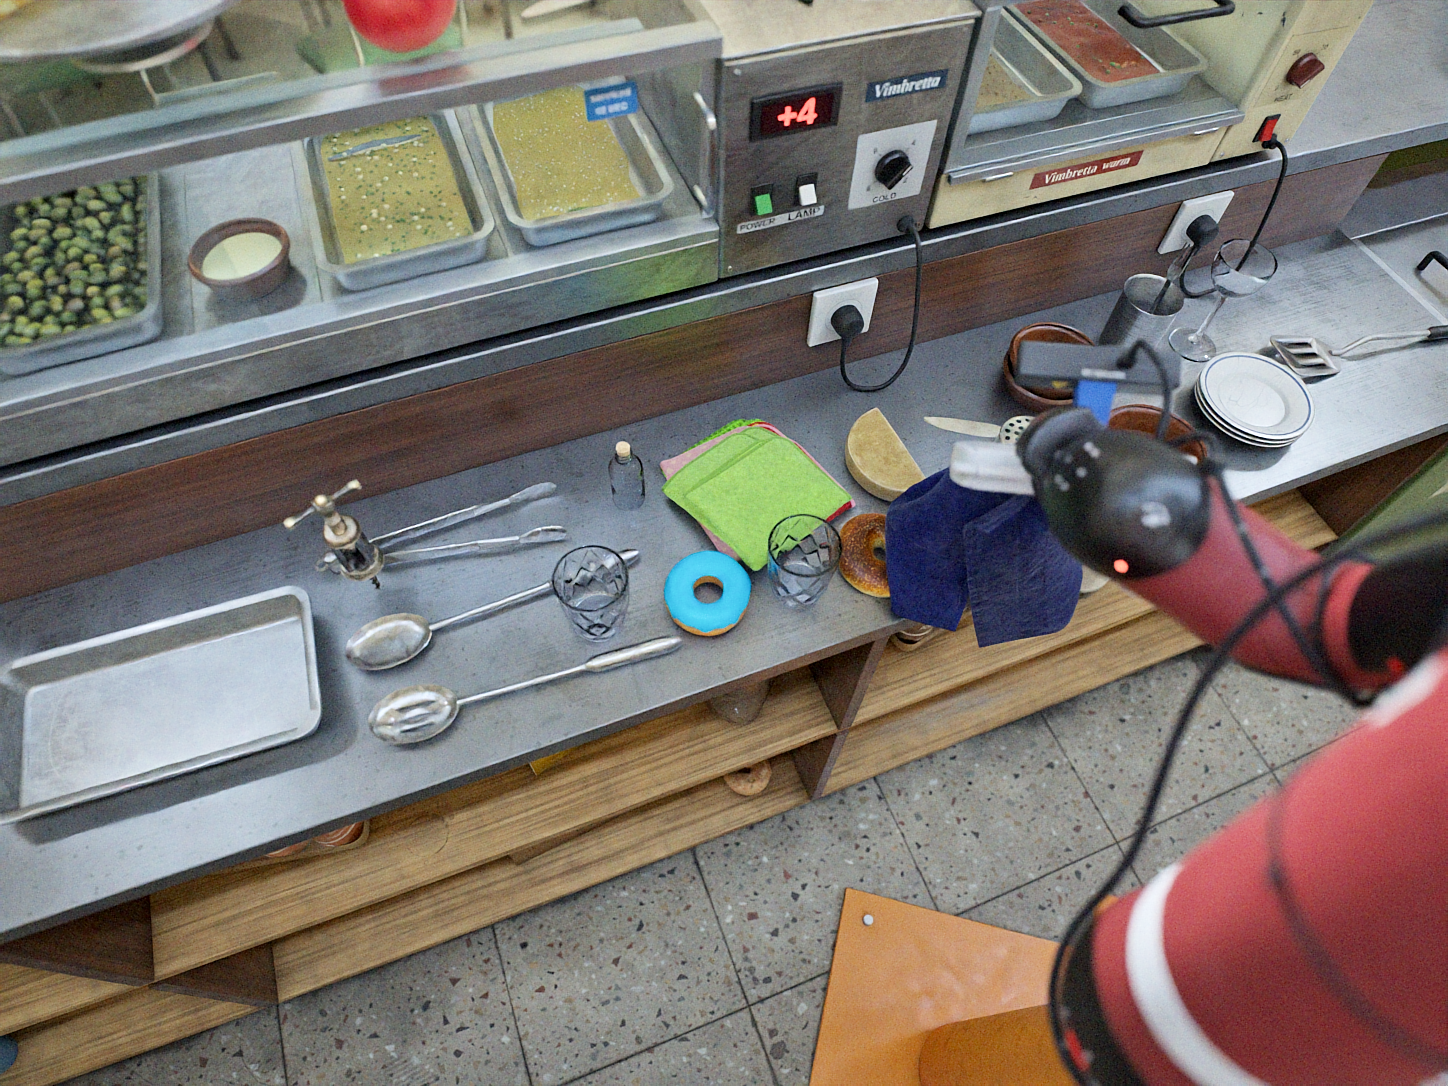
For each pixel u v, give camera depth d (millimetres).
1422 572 421
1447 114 1220
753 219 909
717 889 1653
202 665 906
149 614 940
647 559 994
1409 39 1334
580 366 983
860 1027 1522
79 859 802
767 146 840
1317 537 1501
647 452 1075
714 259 934
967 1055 1223
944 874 1677
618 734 1284
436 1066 1483
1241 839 317
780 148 847
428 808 1218
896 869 1680
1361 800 253
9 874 792
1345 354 1200
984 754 1807
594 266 882
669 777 1251
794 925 1622
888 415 1116
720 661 929
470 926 1495
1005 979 1568
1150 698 1882
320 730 877
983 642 1072
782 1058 1505
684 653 933
